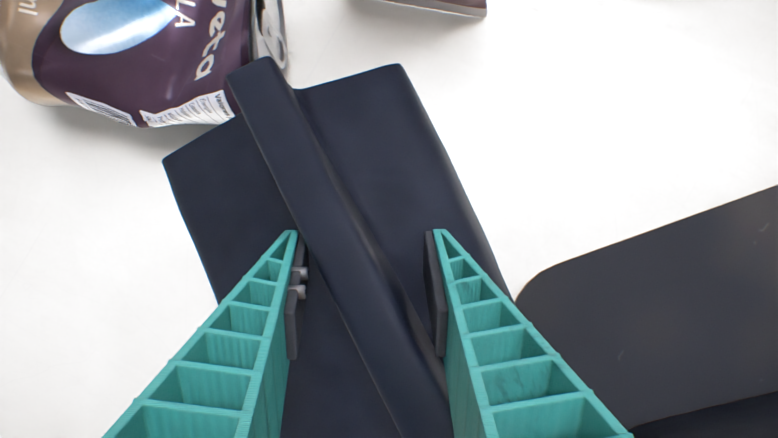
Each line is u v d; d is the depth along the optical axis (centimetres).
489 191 25.5
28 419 24.6
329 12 26.9
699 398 23.5
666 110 25.7
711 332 23.9
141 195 25.9
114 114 22.9
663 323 24.0
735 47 26.0
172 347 24.9
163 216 25.7
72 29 22.1
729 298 24.0
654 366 23.7
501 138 25.8
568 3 26.6
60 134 26.4
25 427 24.6
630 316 24.1
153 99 22.9
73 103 22.7
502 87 26.1
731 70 25.9
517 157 25.6
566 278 24.4
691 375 23.7
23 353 25.1
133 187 26.0
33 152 26.3
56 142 26.4
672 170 25.3
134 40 22.3
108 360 24.9
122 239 25.6
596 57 26.2
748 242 24.3
